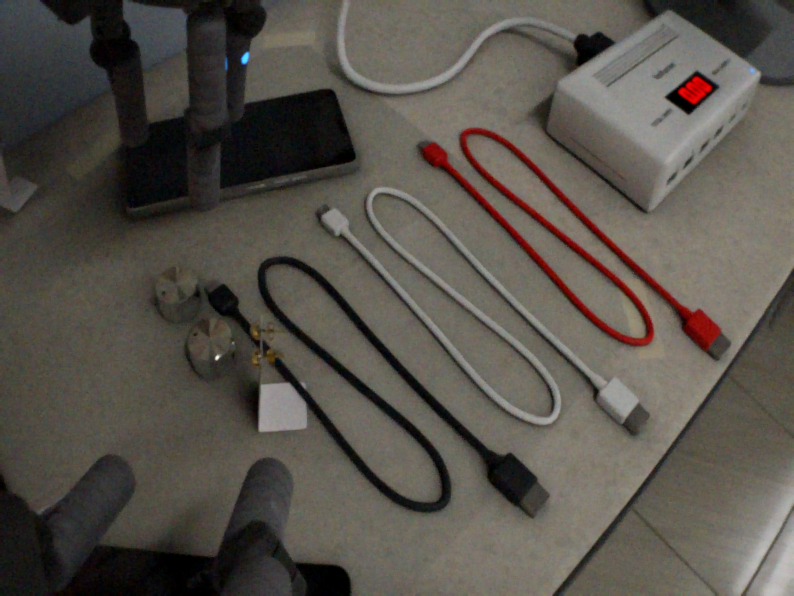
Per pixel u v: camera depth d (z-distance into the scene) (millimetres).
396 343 386
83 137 474
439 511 333
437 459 344
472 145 482
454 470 345
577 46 522
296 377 371
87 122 484
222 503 329
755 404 1420
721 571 1207
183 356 375
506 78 529
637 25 591
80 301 392
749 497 1294
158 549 314
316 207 442
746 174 485
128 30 271
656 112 449
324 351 377
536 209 450
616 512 335
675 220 452
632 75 471
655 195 439
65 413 351
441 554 320
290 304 398
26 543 72
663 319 404
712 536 1248
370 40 550
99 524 165
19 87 450
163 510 325
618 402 361
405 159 470
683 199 464
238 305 396
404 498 332
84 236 421
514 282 414
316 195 448
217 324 369
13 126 463
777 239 448
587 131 459
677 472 1325
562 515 333
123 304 393
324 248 423
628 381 378
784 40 581
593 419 364
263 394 364
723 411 1408
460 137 486
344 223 427
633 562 1219
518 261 424
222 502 330
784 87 558
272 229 430
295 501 332
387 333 390
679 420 365
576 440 357
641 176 440
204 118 246
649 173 433
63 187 445
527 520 331
